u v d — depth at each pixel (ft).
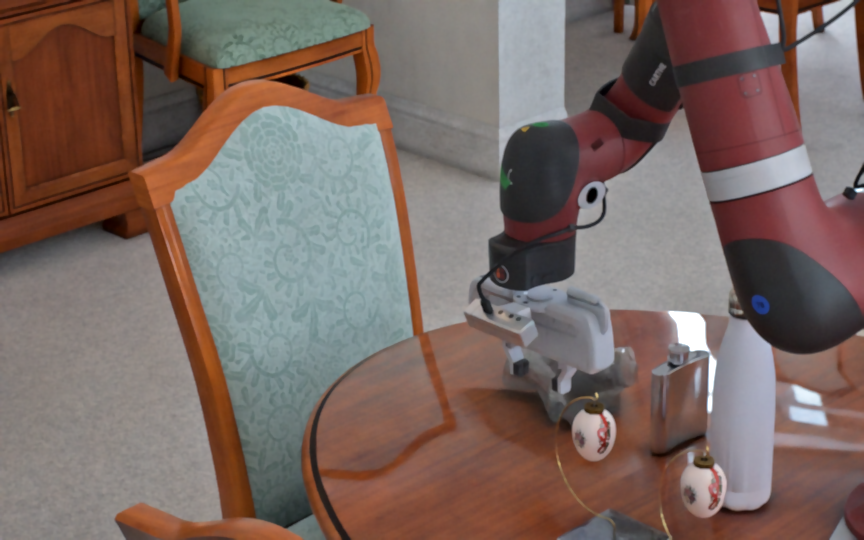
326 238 9.239
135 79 16.422
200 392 8.976
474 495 7.624
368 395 8.425
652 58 7.374
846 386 8.399
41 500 12.671
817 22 21.640
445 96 18.020
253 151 8.999
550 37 17.762
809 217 6.504
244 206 8.935
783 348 6.651
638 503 7.539
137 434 13.468
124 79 16.349
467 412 8.260
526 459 7.877
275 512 9.256
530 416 8.214
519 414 8.233
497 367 8.643
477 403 8.333
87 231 16.878
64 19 15.792
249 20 16.654
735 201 6.508
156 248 8.789
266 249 9.005
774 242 6.487
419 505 7.564
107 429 13.545
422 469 7.822
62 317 15.263
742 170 6.471
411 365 8.681
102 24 16.057
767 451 7.381
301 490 9.347
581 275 15.775
